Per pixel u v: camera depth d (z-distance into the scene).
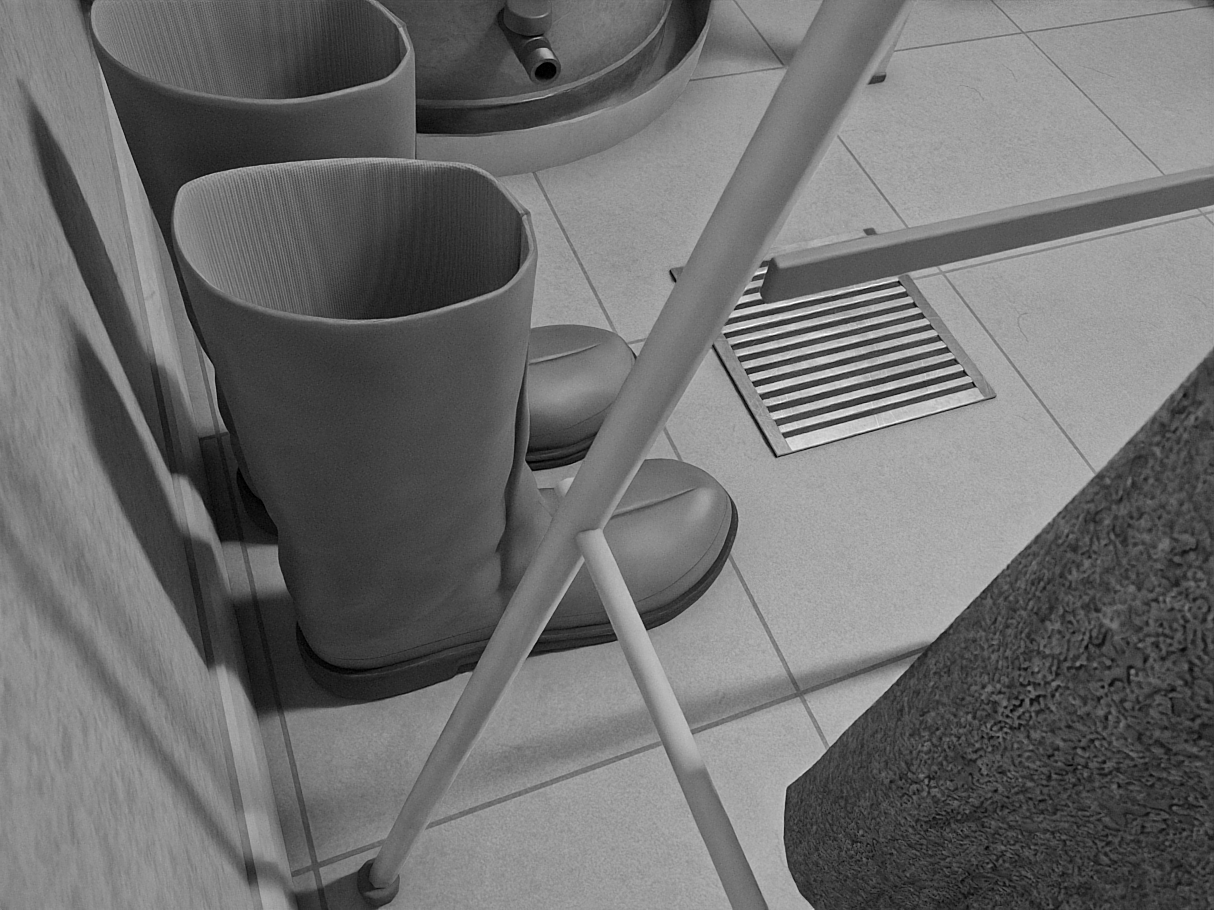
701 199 0.915
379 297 0.449
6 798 0.188
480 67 0.849
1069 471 0.782
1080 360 0.853
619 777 0.606
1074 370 0.845
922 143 1.000
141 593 0.390
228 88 0.476
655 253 0.868
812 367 0.811
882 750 0.255
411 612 0.534
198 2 0.438
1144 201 0.244
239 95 0.482
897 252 0.222
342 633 0.544
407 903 0.554
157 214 0.451
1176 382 0.851
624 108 0.907
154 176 0.422
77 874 0.218
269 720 0.602
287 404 0.366
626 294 0.836
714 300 0.218
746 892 0.234
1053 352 0.854
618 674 0.644
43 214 0.392
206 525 0.600
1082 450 0.796
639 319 0.822
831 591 0.697
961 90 1.061
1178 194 0.247
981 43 1.117
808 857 0.309
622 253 0.863
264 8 0.455
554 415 0.699
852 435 0.775
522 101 0.891
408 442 0.404
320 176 0.387
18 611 0.225
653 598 0.643
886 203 0.941
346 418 0.378
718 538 0.665
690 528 0.653
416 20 0.806
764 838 0.596
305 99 0.405
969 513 0.748
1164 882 0.186
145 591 0.400
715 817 0.242
